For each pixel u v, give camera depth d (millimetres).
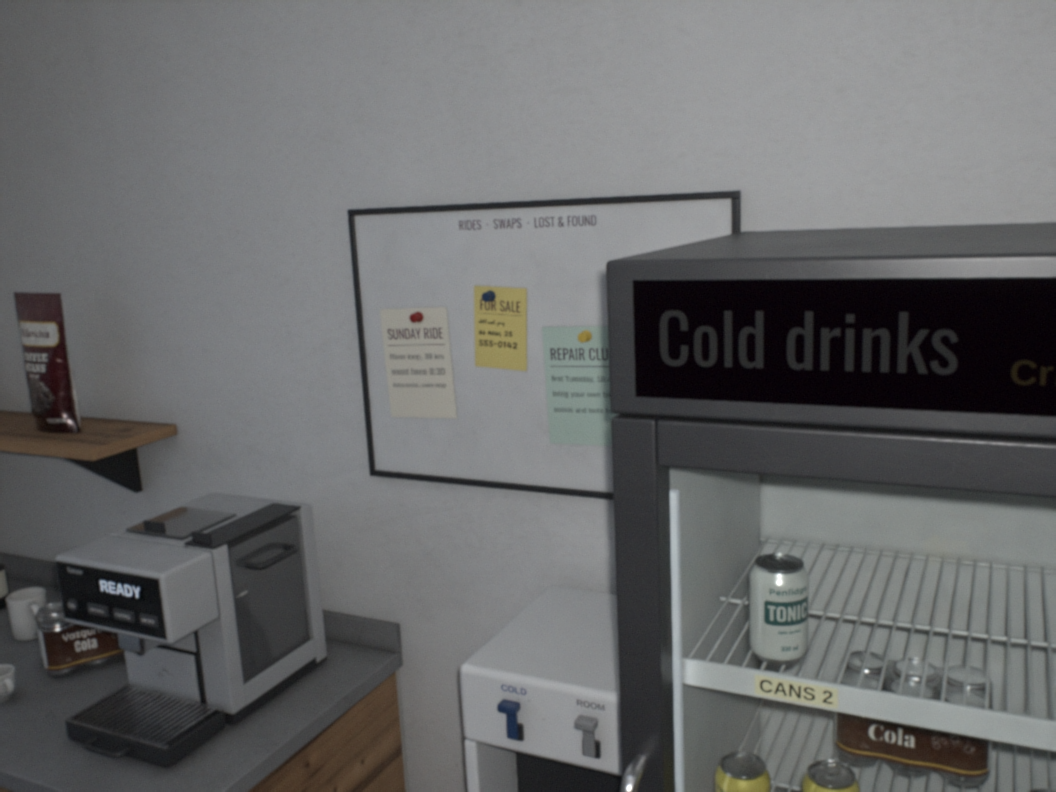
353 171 1810
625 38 1533
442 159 1722
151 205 2053
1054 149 1307
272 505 1866
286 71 1831
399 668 2012
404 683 2014
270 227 1924
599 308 1633
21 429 2171
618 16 1531
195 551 1649
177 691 1754
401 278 1796
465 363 1772
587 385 1670
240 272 1982
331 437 1965
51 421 2104
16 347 2342
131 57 1993
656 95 1530
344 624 2031
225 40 1879
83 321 2219
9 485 2465
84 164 2115
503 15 1616
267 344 1990
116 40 2002
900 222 1410
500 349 1732
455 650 1937
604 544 1737
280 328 1966
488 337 1737
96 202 2123
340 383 1927
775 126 1460
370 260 1818
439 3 1663
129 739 1678
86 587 1637
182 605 1592
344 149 1809
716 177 1515
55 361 2075
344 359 1910
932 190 1383
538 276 1671
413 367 1823
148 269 2095
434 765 2024
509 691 1439
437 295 1769
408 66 1714
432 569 1921
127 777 1589
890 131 1392
